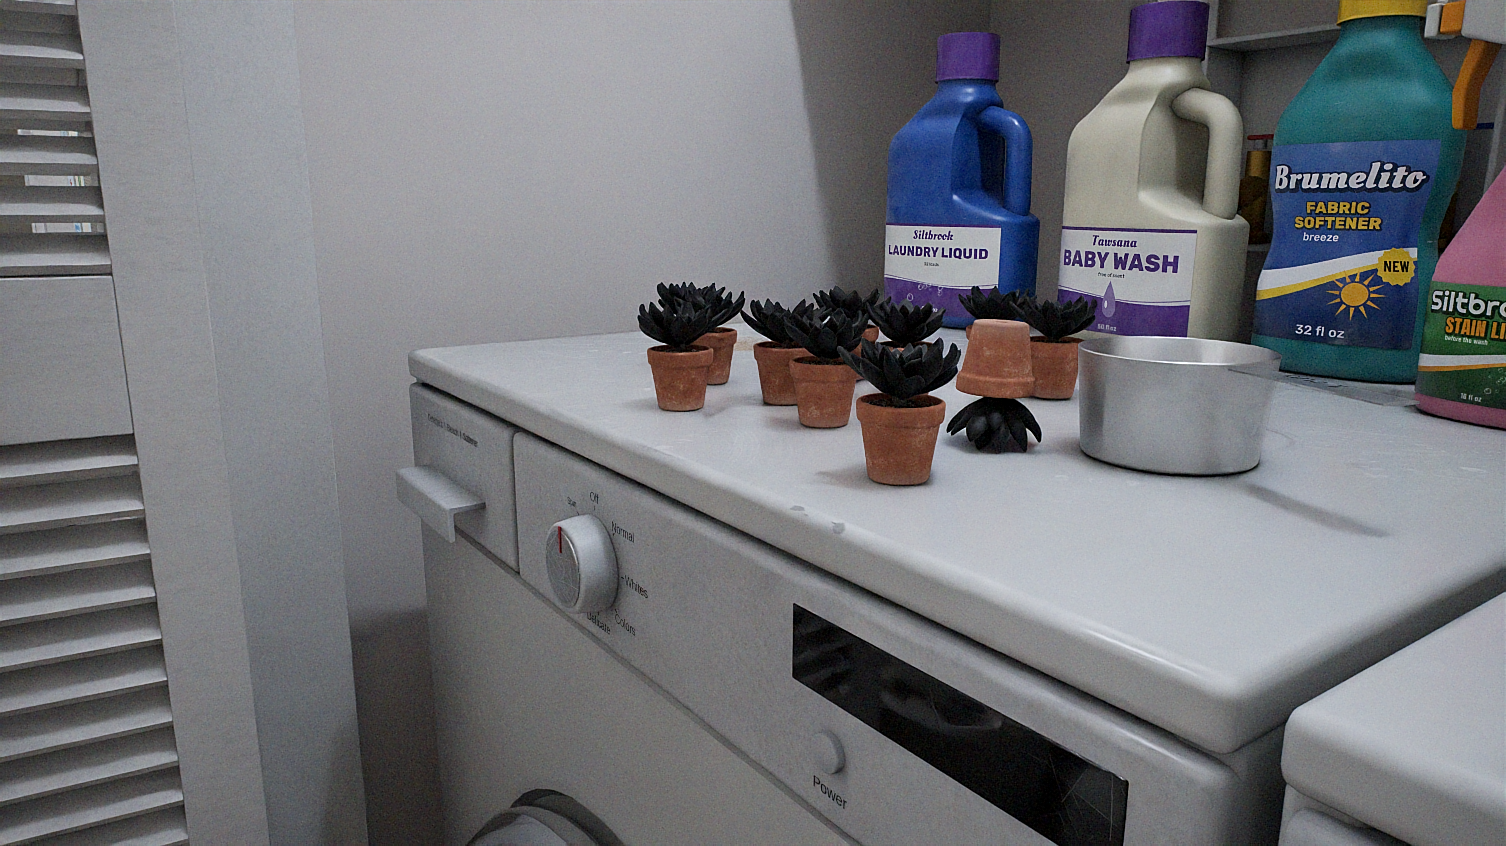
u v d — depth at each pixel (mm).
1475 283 522
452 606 776
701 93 1044
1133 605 292
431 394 747
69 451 628
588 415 549
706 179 1066
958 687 320
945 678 324
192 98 726
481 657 732
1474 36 526
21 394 600
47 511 622
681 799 497
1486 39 521
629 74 994
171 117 610
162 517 649
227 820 705
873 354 414
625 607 513
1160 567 323
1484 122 845
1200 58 766
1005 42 1248
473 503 668
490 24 907
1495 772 207
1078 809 285
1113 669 272
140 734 686
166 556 654
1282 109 979
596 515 529
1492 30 517
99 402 620
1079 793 284
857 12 1142
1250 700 248
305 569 832
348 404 894
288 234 779
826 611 372
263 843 720
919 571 331
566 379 659
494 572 686
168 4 599
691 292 650
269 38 748
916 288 945
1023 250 894
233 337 770
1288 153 673
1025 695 297
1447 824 208
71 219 596
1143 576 315
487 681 728
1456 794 206
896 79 1193
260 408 790
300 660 842
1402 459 460
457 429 701
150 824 693
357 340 889
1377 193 633
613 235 1015
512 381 651
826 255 1179
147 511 644
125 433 630
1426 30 551
